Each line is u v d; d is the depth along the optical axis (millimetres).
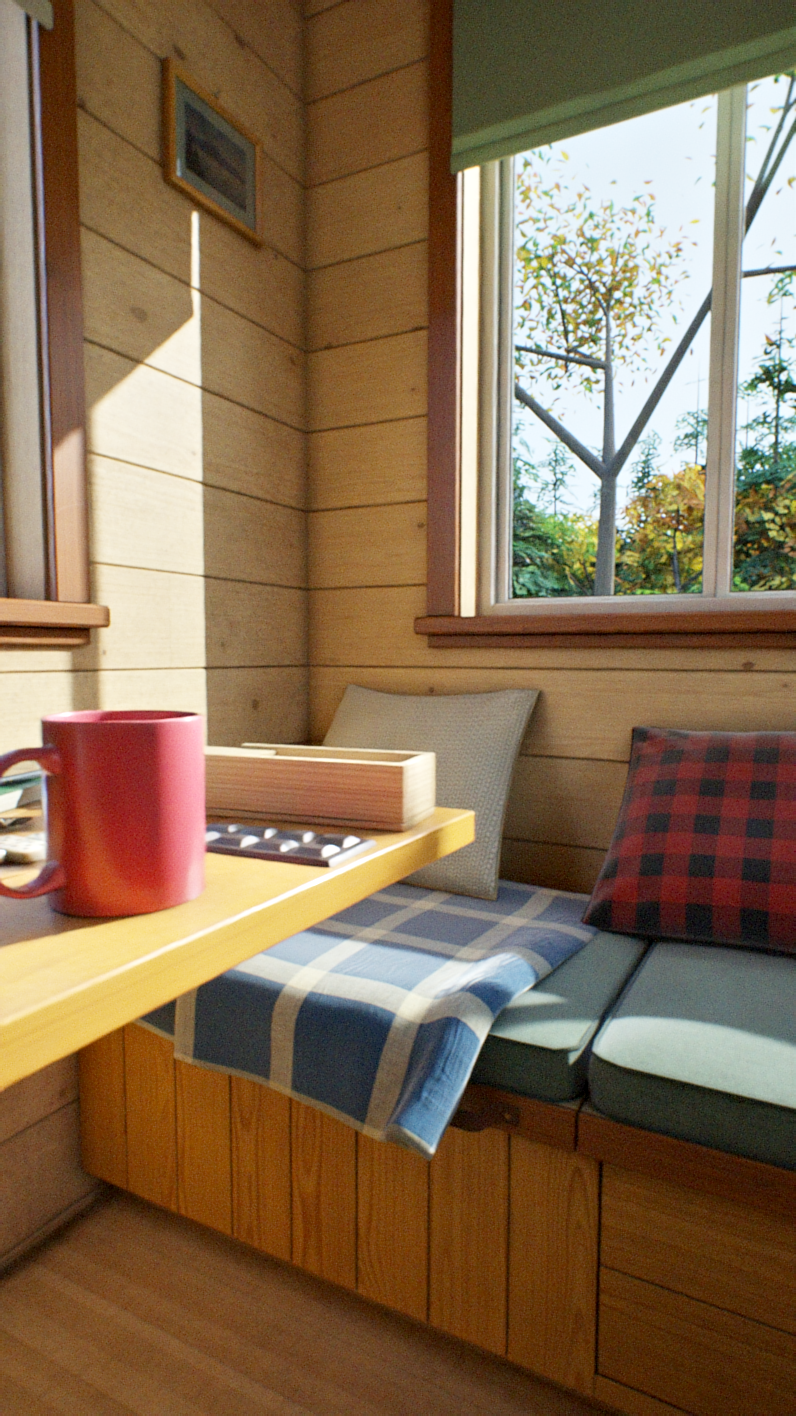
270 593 1584
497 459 1590
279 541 1603
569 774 1456
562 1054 832
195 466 1384
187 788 405
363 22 1546
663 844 1154
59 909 391
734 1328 778
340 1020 916
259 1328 1019
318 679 1701
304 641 1693
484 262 1553
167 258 1308
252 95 1477
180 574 1368
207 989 1006
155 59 1269
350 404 1618
